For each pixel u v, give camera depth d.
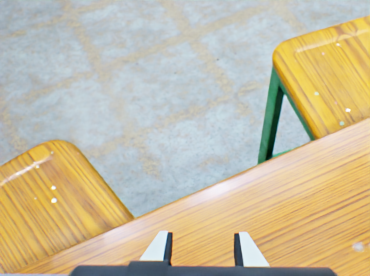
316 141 0.585
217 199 0.555
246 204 0.549
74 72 1.885
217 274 0.127
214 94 1.783
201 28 1.959
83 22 2.023
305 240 0.523
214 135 1.691
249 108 1.740
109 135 1.721
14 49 1.970
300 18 1.950
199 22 1.977
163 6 2.040
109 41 1.957
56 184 0.880
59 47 1.959
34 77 1.886
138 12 2.031
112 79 1.853
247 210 0.545
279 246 0.521
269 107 1.161
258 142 1.664
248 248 0.229
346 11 1.953
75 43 1.964
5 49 1.974
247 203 0.550
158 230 0.540
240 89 1.787
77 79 1.865
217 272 0.128
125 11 2.040
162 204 1.569
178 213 0.549
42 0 2.110
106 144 1.703
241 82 1.803
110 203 0.850
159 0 2.060
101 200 0.855
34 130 1.755
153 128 1.724
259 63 1.844
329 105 0.928
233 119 1.720
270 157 1.392
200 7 2.022
